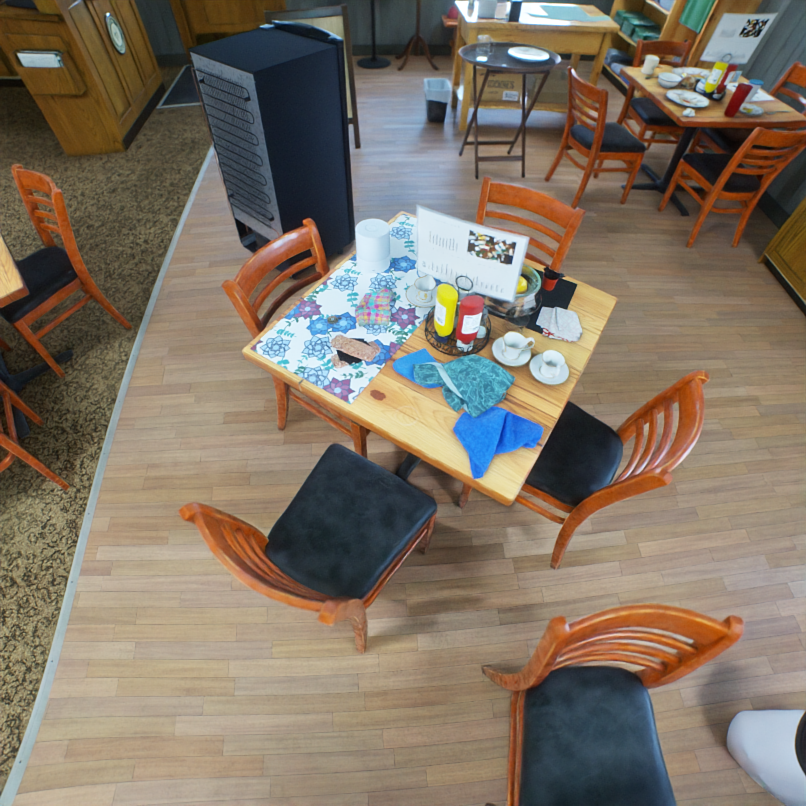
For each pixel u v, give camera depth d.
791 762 1.199
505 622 1.693
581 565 1.814
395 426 1.274
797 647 1.619
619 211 3.223
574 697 1.142
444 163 3.512
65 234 1.929
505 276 1.218
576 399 2.266
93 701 1.489
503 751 1.446
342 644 1.642
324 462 1.526
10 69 4.367
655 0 3.905
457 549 1.851
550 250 1.880
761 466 2.067
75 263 2.048
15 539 1.804
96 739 1.427
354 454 1.551
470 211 3.133
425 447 1.240
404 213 1.826
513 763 1.189
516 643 1.649
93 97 3.307
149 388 2.261
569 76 2.737
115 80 3.499
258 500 1.949
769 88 3.200
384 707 1.524
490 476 1.196
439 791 1.379
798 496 1.979
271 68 1.741
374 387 1.344
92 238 2.973
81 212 3.160
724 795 1.372
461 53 2.826
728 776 1.398
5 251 1.713
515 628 1.680
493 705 1.530
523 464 1.216
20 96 4.399
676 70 2.967
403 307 1.520
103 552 1.794
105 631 1.623
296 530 1.394
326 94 2.013
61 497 1.920
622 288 2.737
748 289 2.797
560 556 1.708
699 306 2.680
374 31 4.564
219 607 1.699
